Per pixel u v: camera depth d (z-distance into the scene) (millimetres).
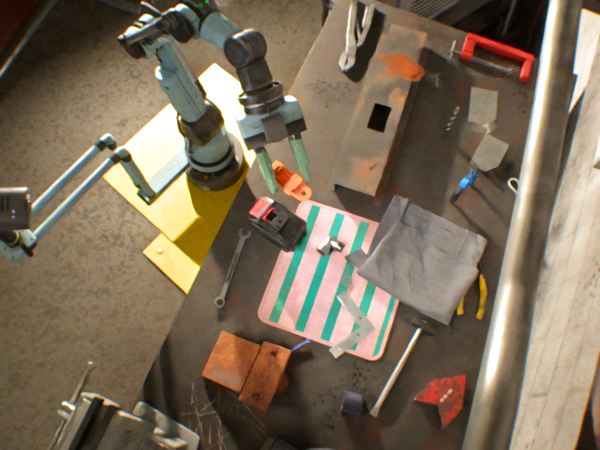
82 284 2068
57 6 2509
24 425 1896
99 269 2088
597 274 855
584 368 769
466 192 1218
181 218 1359
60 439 925
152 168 1403
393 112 1232
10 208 795
